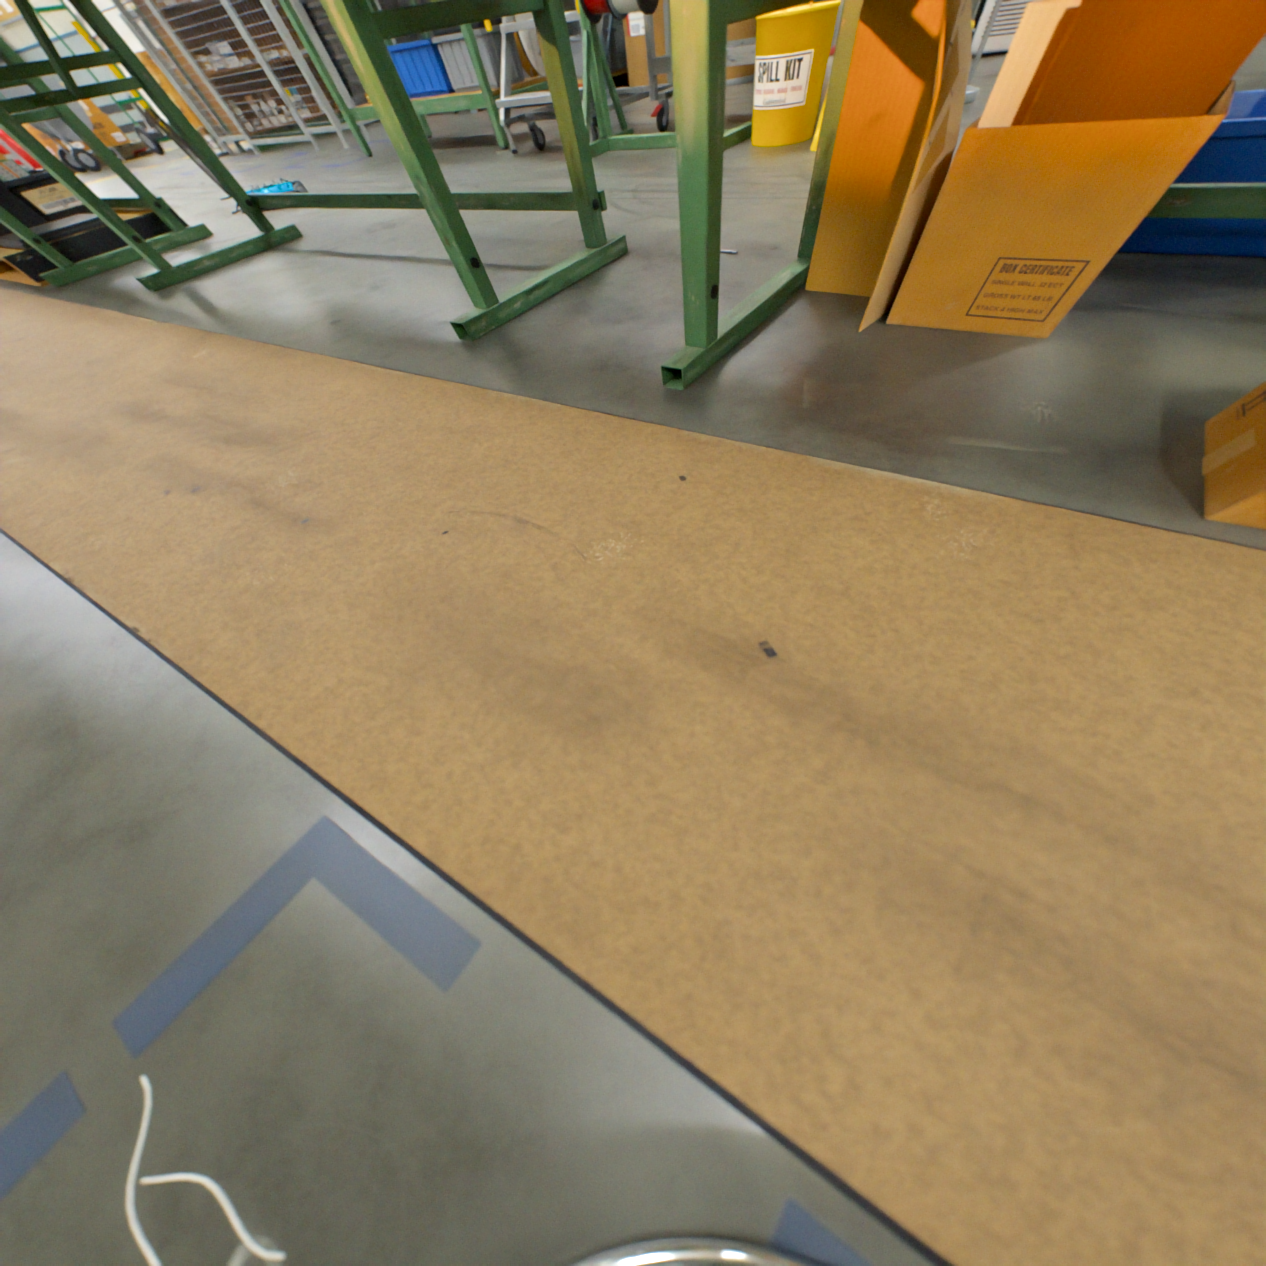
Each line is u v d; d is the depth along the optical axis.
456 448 0.773
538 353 0.963
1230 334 0.719
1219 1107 0.264
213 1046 0.337
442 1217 0.276
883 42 0.637
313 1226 0.280
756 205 1.399
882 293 0.817
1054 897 0.329
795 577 0.528
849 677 0.447
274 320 1.281
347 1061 0.324
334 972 0.356
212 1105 0.318
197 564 0.668
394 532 0.660
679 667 0.475
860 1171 0.265
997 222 0.667
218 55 3.184
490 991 0.338
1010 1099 0.275
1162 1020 0.287
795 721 0.427
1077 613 0.460
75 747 0.508
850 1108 0.280
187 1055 0.336
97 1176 0.304
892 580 0.510
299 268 1.571
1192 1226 0.242
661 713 0.447
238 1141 0.306
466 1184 0.283
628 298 1.083
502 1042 0.320
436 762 0.444
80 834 0.447
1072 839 0.348
